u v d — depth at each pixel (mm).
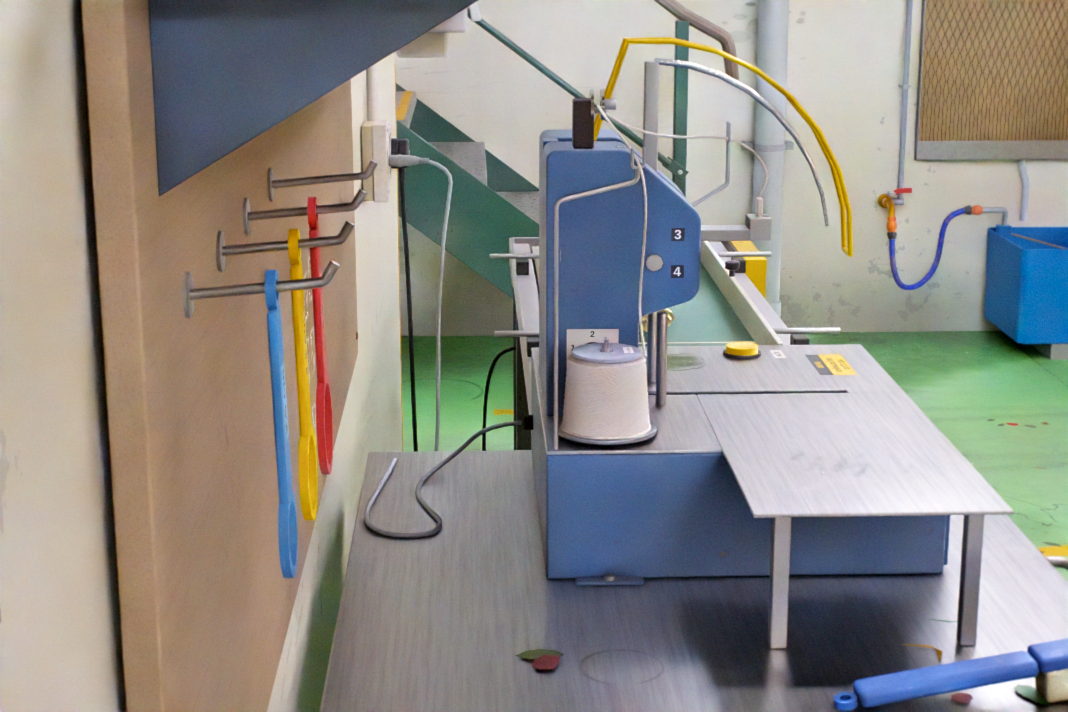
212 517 968
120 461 783
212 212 979
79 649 746
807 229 6477
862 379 2048
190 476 894
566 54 6285
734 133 6379
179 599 858
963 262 6530
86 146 769
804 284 6528
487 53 6274
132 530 791
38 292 681
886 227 6486
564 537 1797
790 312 6552
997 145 6396
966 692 1546
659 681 1568
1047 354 6198
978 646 1643
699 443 1799
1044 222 6505
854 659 1615
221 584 1000
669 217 1846
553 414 1894
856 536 1809
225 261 1029
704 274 3308
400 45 798
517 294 3240
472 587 1789
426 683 1565
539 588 1786
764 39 6186
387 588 1786
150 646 805
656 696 1538
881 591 1778
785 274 6516
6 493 632
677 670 1591
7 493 633
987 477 4870
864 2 6280
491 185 6364
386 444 3378
